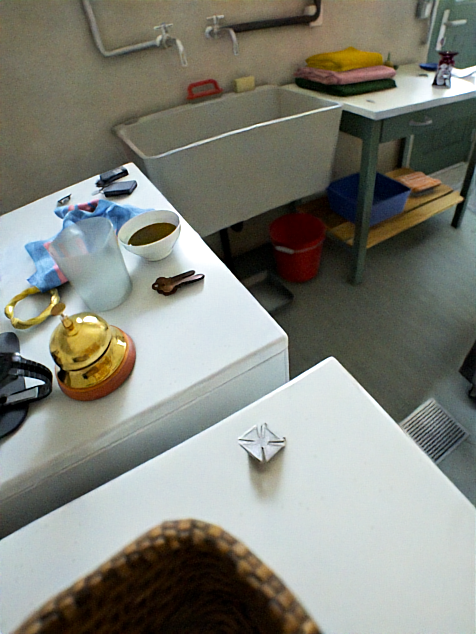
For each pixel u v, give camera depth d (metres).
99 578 0.135
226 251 1.810
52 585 0.197
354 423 0.264
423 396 1.269
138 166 1.036
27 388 0.305
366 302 1.638
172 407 0.302
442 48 1.779
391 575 0.188
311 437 0.260
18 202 1.176
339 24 1.389
